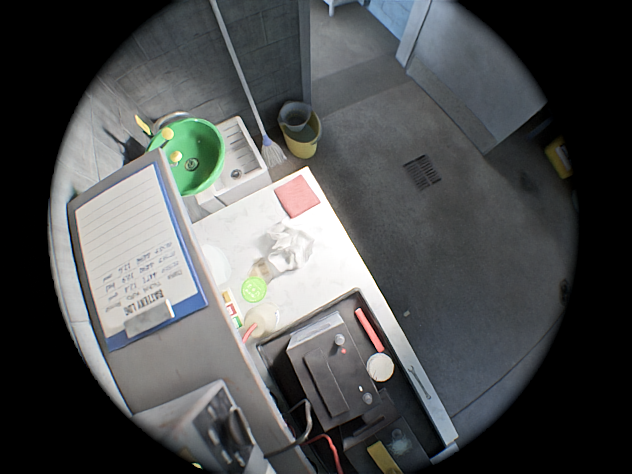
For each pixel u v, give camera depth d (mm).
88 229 416
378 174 1836
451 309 1604
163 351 372
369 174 1836
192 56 1076
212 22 967
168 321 380
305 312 791
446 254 1694
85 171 552
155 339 377
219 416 295
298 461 333
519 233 1730
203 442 234
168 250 407
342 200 1787
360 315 763
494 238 1721
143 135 1073
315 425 702
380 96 2009
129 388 354
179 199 445
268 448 338
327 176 1832
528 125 1974
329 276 818
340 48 2144
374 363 724
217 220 863
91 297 390
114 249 407
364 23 2240
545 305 1595
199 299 389
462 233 1730
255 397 358
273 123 1893
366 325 755
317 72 2069
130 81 999
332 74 2064
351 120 1948
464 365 1513
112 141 759
